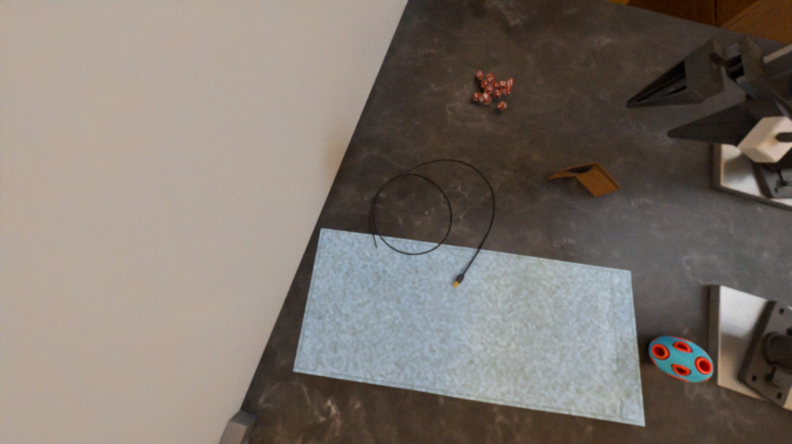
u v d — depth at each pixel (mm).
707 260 507
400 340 466
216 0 167
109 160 138
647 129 578
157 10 137
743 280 498
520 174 550
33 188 113
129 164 148
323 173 469
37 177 113
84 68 117
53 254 127
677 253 510
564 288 489
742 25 718
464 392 446
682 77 307
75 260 137
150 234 175
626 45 635
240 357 378
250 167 257
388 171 551
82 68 116
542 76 612
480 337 468
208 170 206
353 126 558
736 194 538
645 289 493
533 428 437
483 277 494
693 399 448
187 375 266
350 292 486
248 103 225
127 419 207
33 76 103
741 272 501
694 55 286
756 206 535
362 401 445
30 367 133
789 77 232
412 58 623
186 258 213
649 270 502
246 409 442
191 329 249
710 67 267
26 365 131
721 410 444
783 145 244
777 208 534
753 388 430
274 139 282
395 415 440
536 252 510
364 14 416
